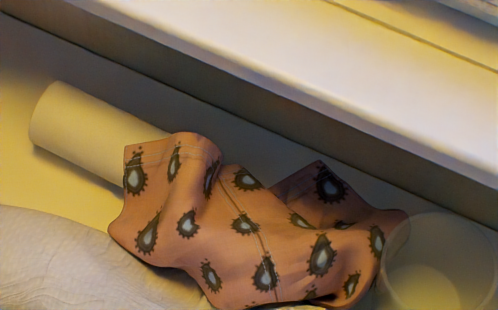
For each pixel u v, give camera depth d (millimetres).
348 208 950
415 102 763
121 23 800
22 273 861
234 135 976
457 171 767
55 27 998
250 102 957
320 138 956
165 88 990
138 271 902
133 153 911
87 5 800
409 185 956
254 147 972
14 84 989
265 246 862
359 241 876
